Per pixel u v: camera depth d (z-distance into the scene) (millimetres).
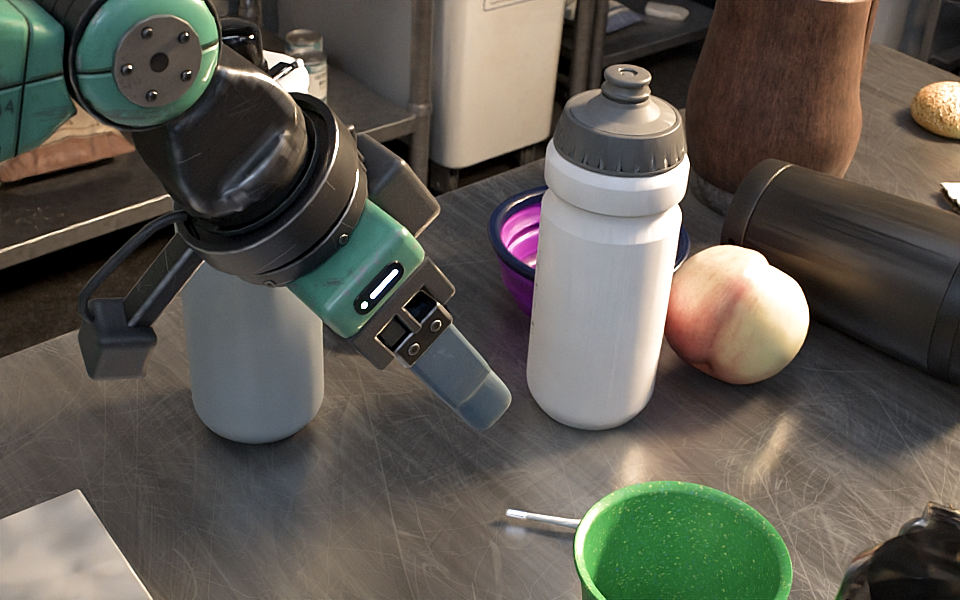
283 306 599
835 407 708
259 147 329
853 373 737
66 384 688
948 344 684
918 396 721
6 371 694
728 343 677
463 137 2506
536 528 613
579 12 2589
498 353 736
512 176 925
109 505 608
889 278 701
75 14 281
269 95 323
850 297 721
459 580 581
